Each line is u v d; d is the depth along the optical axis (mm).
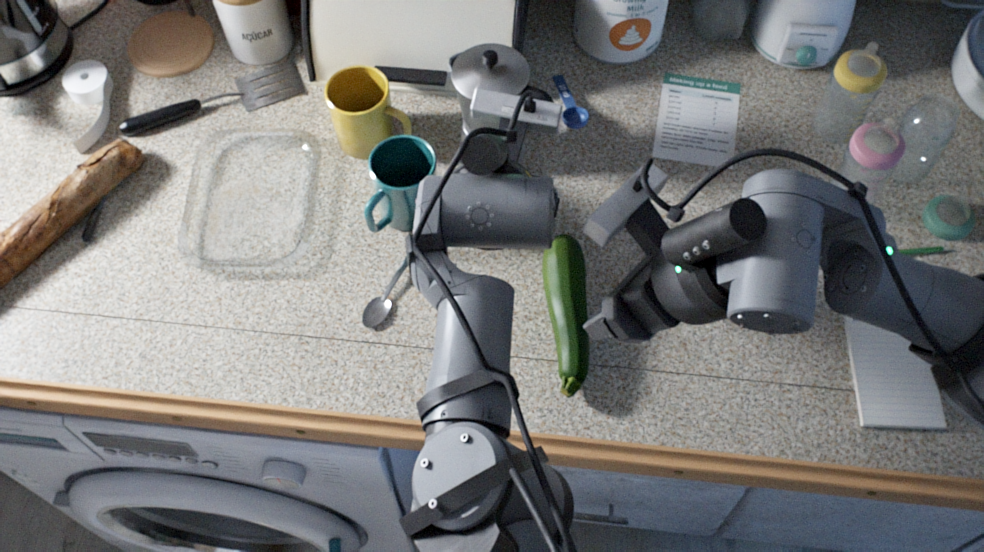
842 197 744
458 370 745
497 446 668
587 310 1121
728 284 750
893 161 1079
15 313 1131
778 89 1287
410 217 1149
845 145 1237
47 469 1332
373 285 1143
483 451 668
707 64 1311
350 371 1086
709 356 1088
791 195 728
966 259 1148
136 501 1284
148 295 1141
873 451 1029
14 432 1182
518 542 660
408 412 1060
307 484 1243
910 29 1338
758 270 716
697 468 1032
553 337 1104
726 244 716
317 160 1239
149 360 1097
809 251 717
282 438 1109
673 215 783
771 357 1086
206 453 1164
